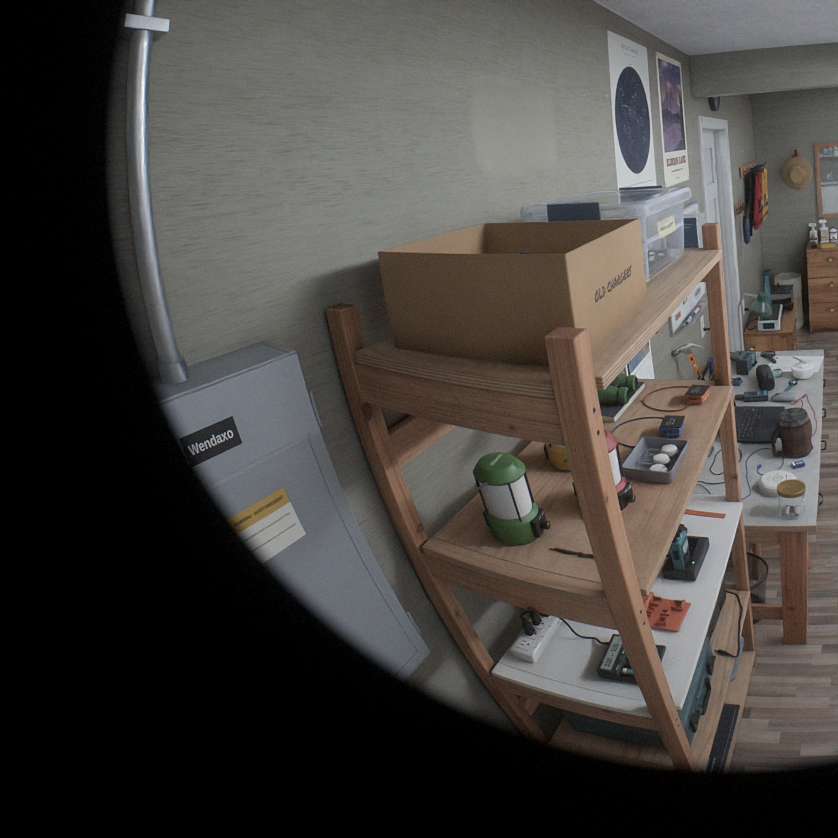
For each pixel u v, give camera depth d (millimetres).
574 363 550
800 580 1468
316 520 422
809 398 2385
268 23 553
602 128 1827
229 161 487
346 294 687
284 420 434
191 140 422
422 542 637
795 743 938
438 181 965
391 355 619
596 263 696
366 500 604
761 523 1466
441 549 626
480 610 762
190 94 419
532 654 686
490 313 623
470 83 1091
